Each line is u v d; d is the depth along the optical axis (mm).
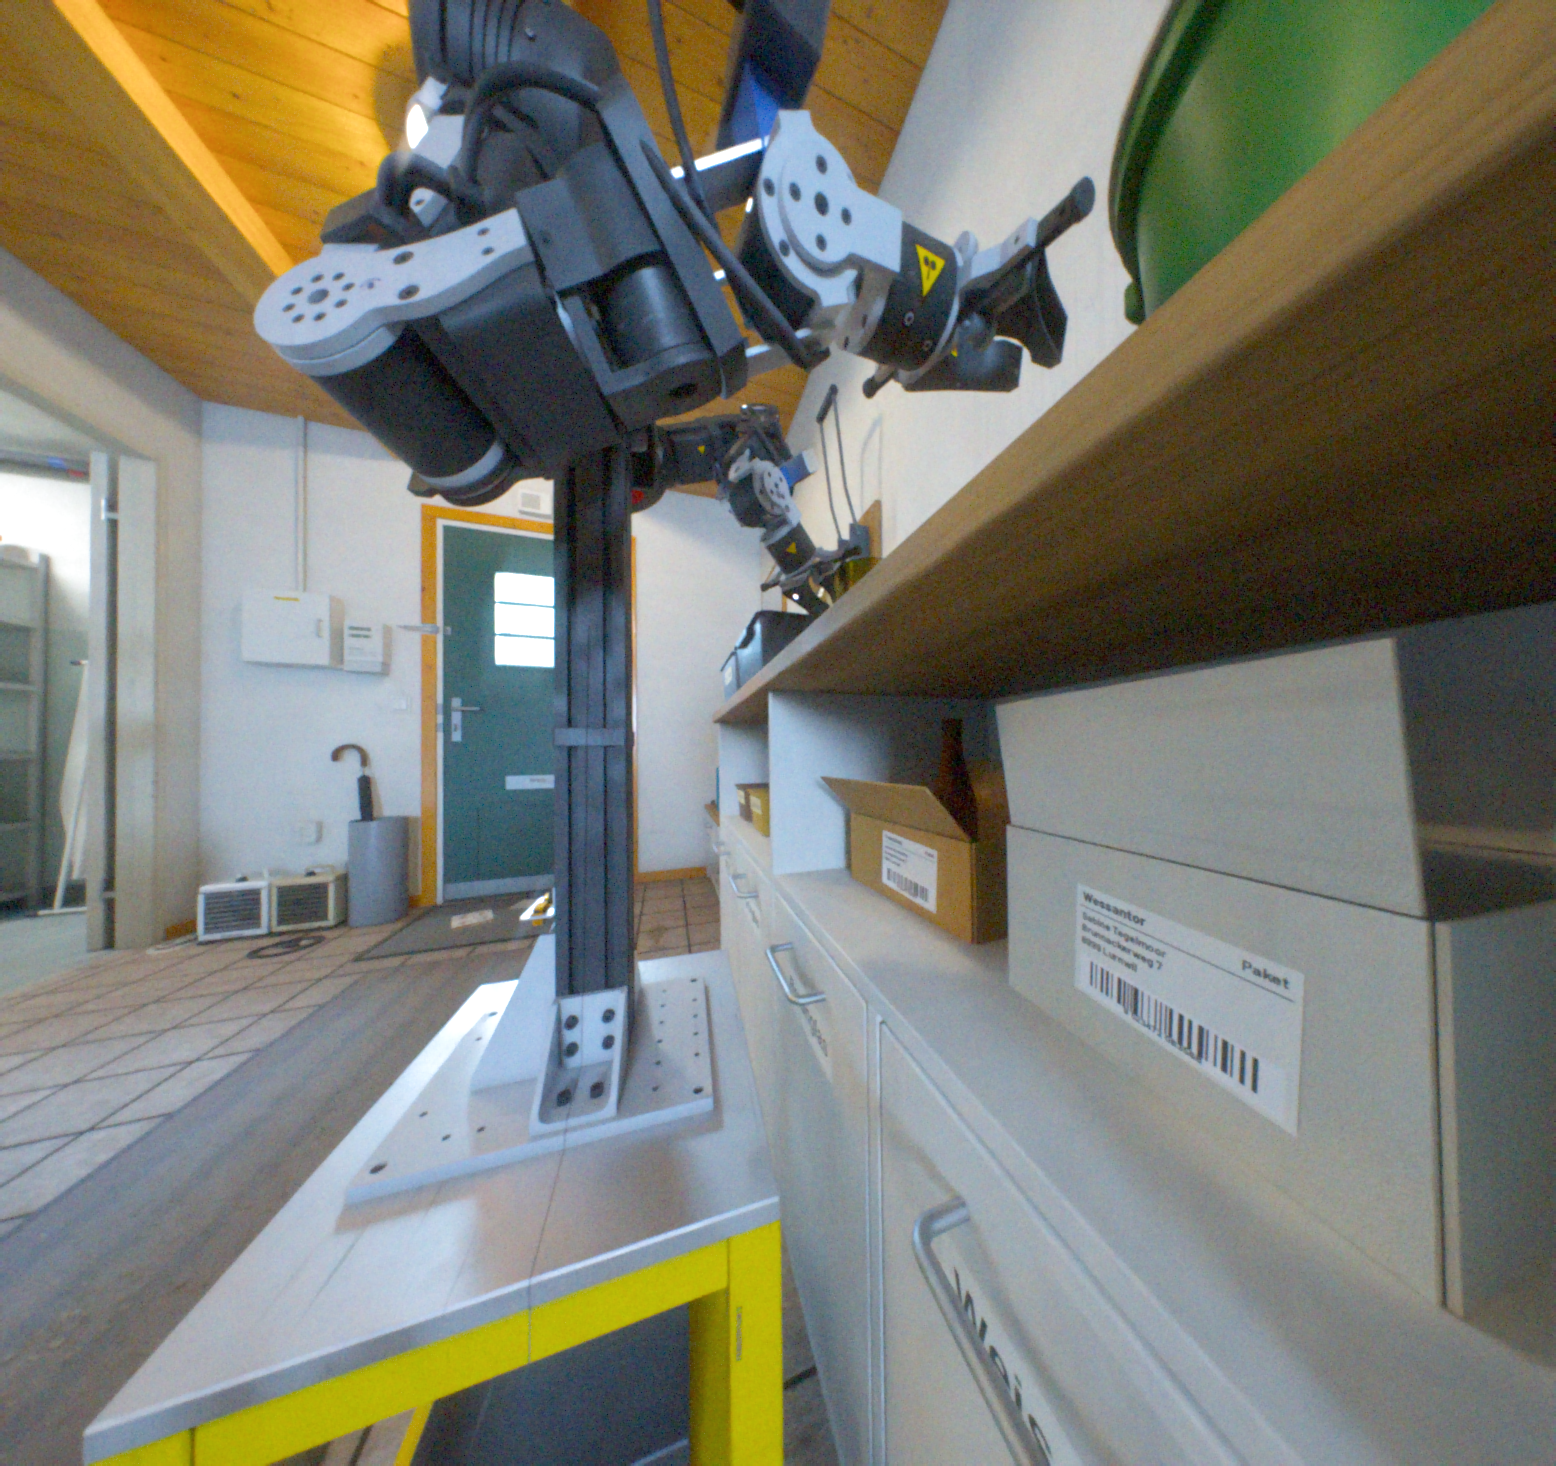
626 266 190
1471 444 137
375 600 2069
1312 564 225
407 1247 245
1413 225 80
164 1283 592
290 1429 200
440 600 2158
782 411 1973
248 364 1707
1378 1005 149
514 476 246
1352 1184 155
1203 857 202
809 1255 484
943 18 922
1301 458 142
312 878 1818
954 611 293
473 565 2212
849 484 1409
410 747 2107
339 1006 1251
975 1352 170
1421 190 77
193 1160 774
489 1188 278
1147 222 215
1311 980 165
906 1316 285
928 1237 212
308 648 1911
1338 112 141
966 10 852
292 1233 253
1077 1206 169
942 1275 195
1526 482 157
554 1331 233
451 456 220
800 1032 511
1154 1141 197
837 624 341
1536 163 71
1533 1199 146
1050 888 290
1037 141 693
